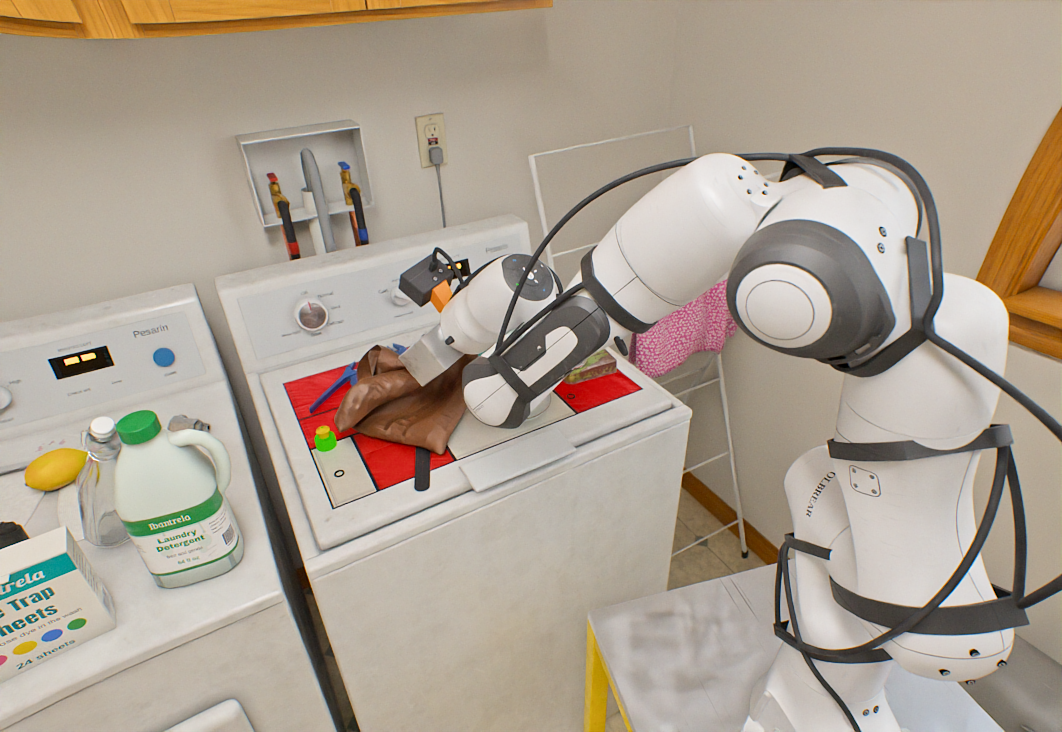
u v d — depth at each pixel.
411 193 1.498
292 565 1.527
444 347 0.891
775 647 0.906
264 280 1.228
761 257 0.446
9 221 1.158
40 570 0.696
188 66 1.174
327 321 1.297
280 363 1.276
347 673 0.977
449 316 0.844
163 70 1.159
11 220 1.158
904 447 0.494
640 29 1.594
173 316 1.166
